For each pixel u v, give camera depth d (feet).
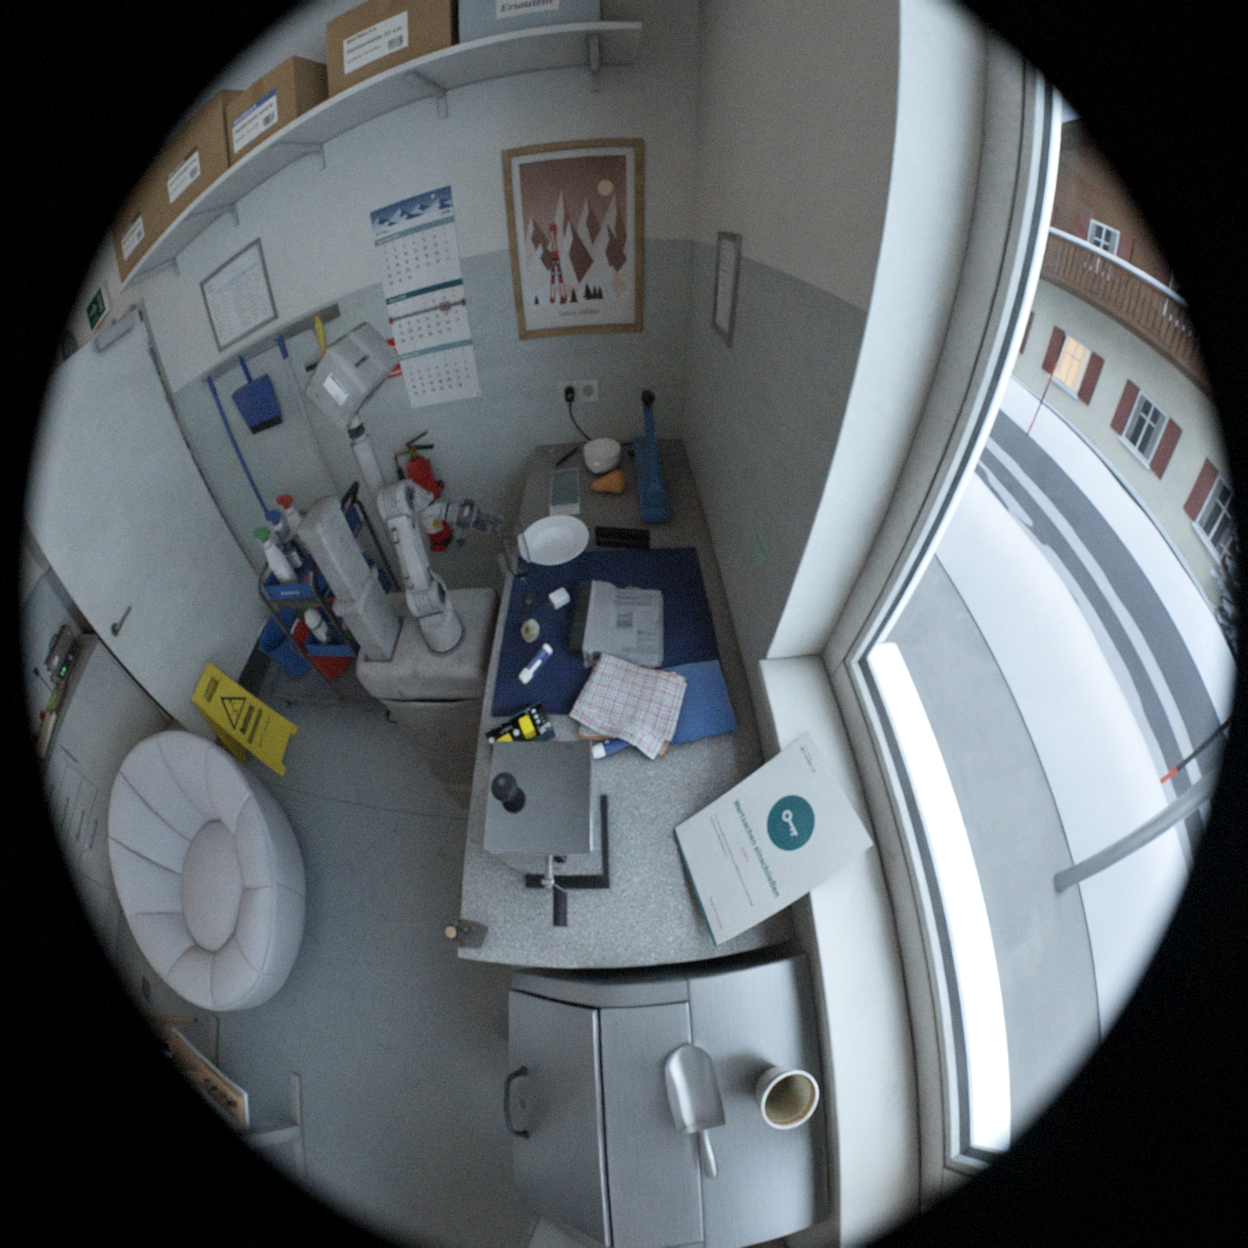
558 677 2.882
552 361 4.326
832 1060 1.028
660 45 1.943
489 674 2.897
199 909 2.204
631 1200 0.726
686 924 1.849
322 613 4.927
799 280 1.545
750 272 2.128
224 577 4.959
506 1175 1.827
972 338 0.961
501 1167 1.897
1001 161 0.499
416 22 1.087
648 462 3.899
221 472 4.396
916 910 1.276
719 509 3.495
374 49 1.144
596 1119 1.058
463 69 1.703
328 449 4.637
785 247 1.603
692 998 1.475
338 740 5.402
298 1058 2.133
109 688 3.129
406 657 3.187
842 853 1.588
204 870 2.545
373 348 2.129
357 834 4.493
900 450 1.482
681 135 2.653
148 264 1.389
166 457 3.314
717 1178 0.791
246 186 1.767
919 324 1.095
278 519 3.607
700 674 2.805
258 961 2.184
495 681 2.860
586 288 3.765
